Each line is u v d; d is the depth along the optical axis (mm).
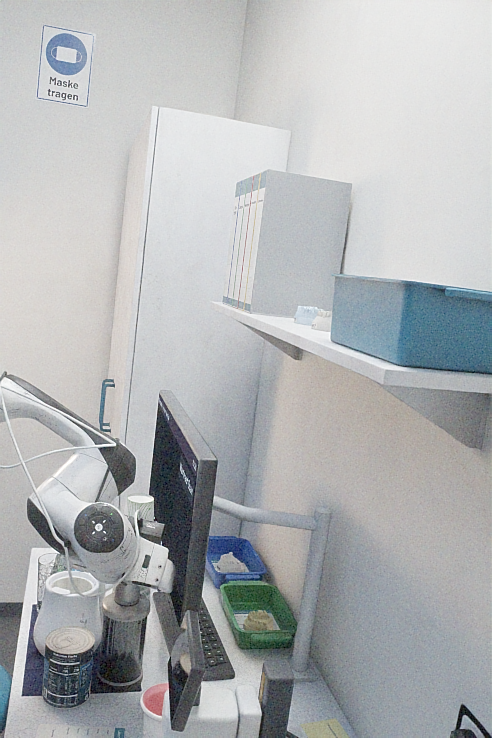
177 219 1798
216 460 1056
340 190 1362
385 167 1244
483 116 944
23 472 2635
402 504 1083
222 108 2576
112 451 984
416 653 1002
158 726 1012
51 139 2437
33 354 2562
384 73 1279
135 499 1290
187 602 1086
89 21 2396
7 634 2586
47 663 1130
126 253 2176
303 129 1738
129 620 1172
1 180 2419
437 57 1084
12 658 2438
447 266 1009
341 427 1348
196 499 1059
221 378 1912
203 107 2557
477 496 889
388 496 1131
